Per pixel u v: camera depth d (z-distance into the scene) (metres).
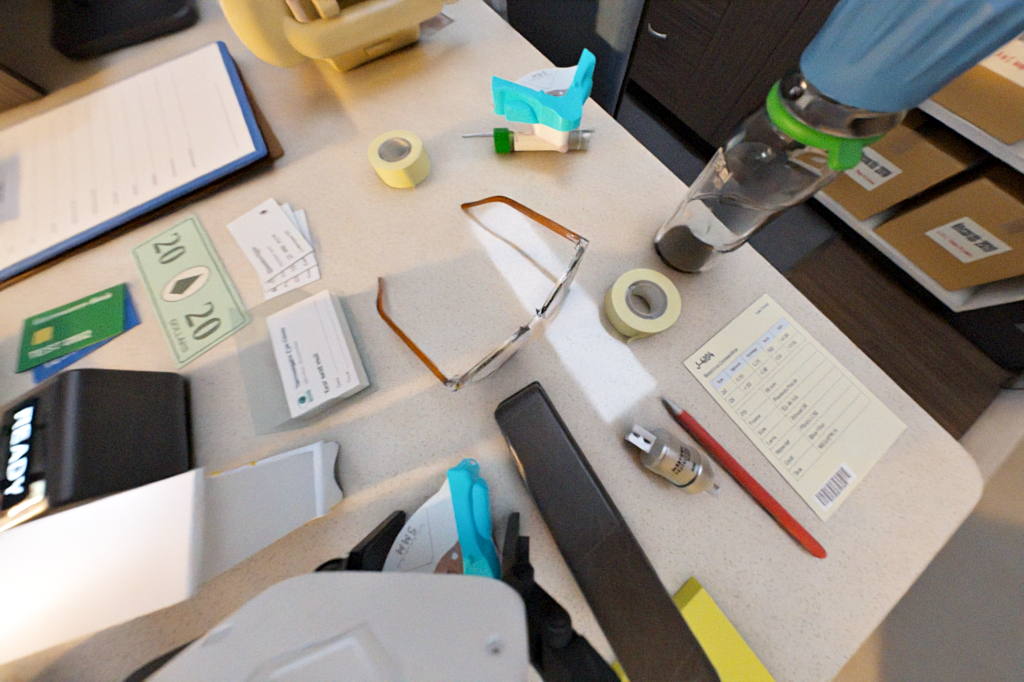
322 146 0.237
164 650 0.129
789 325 0.181
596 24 0.322
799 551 0.141
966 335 0.934
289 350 0.161
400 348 0.178
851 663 0.585
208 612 0.134
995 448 0.754
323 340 0.163
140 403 0.142
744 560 0.140
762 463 0.155
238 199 0.219
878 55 0.073
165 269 0.197
